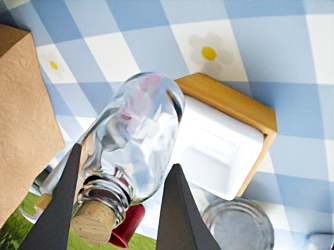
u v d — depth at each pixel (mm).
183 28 285
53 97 477
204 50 294
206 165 368
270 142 288
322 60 249
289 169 362
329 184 351
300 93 282
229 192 355
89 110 456
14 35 381
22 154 475
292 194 393
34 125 470
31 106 448
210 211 419
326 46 239
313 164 339
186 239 117
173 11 276
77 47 366
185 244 117
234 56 284
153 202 588
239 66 290
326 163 330
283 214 433
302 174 358
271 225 431
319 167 339
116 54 346
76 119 493
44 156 534
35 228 89
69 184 106
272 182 392
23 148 470
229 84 311
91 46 354
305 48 249
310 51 249
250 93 308
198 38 286
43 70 435
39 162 527
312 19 228
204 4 258
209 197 484
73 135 539
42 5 337
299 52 254
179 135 336
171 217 131
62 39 367
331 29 227
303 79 271
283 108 303
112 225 118
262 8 240
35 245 85
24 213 357
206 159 369
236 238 411
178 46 303
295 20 235
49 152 542
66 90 445
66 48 376
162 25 292
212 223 413
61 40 369
